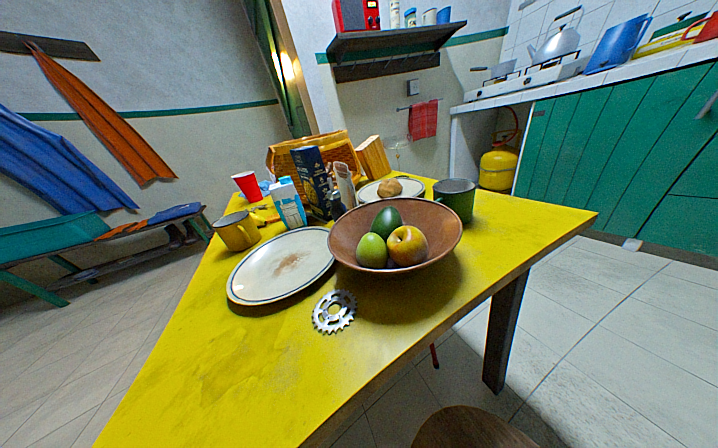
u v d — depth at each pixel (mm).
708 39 912
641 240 1097
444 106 1663
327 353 238
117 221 2015
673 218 1007
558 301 962
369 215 424
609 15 1316
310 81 1143
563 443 637
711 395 710
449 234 306
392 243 309
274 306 318
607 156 1067
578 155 1140
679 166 947
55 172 1742
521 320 911
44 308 1805
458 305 259
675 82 896
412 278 312
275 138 2347
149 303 1553
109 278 2020
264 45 1807
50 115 1700
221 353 270
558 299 970
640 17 1031
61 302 1746
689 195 958
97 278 2068
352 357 229
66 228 1621
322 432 192
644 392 712
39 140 1697
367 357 225
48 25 1602
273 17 1267
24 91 1641
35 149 1695
